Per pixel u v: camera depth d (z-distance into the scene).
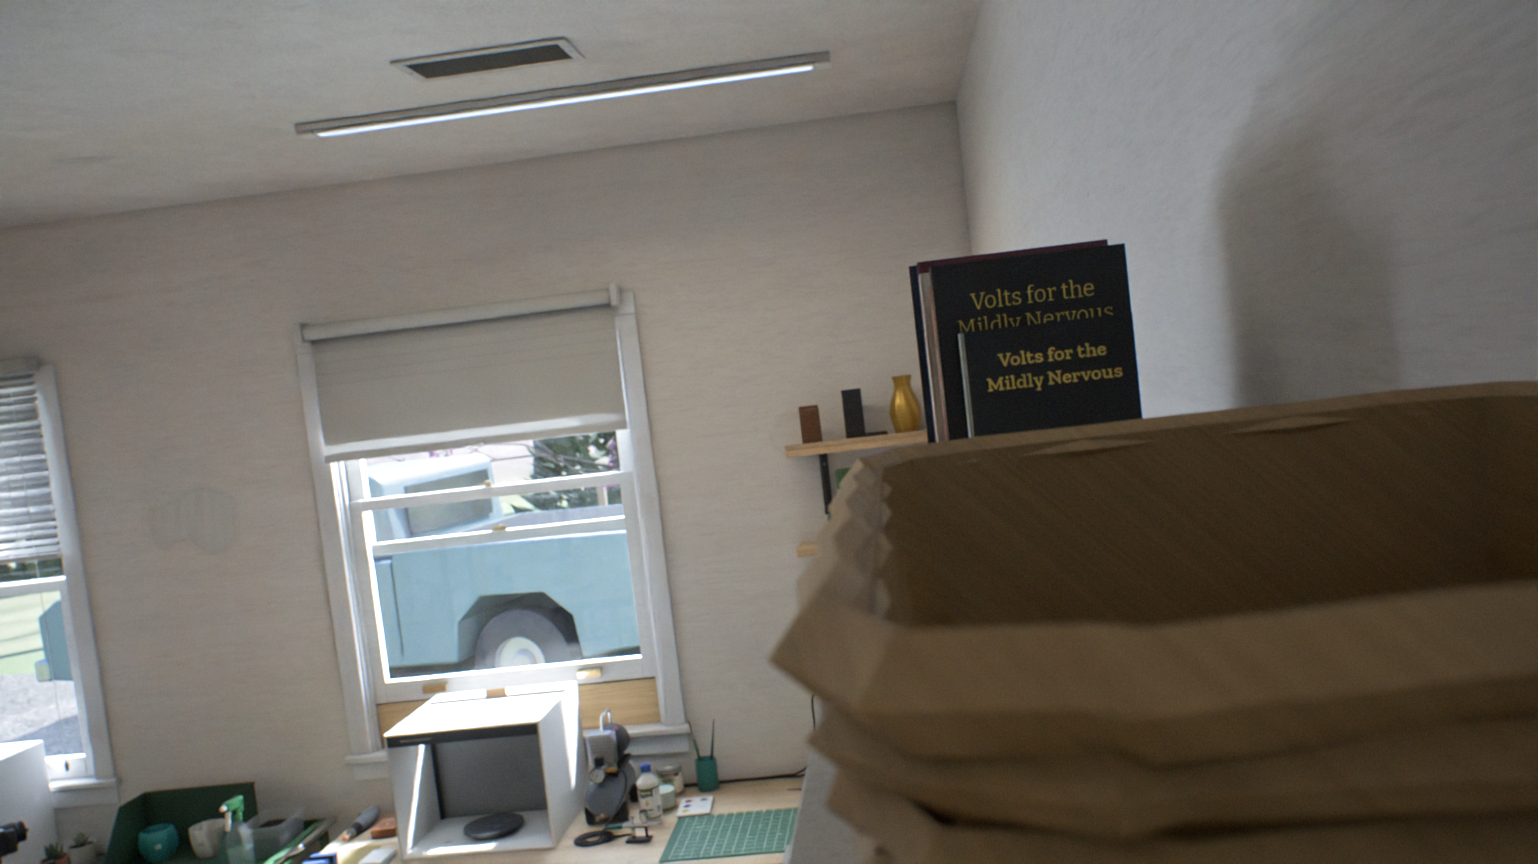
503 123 3.184
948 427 0.935
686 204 3.652
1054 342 0.848
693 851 3.209
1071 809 0.153
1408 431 0.458
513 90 2.852
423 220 3.715
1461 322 0.568
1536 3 0.476
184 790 3.819
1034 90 1.909
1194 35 0.966
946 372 0.933
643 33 2.509
